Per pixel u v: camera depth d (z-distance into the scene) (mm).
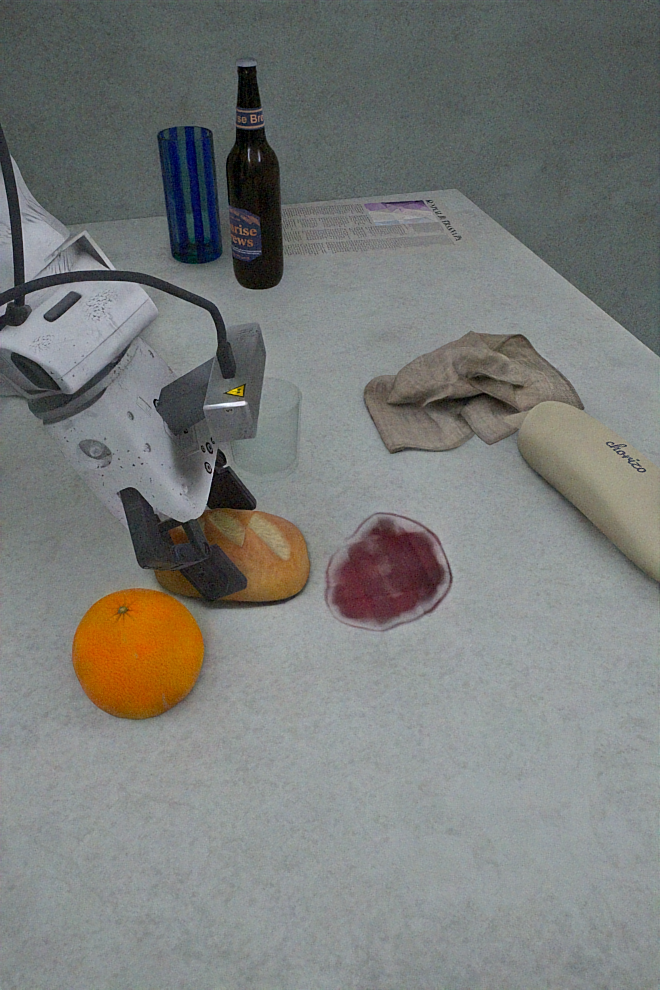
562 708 513
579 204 1380
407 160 1259
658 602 584
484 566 614
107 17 1049
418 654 547
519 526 649
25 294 407
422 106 1218
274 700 518
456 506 669
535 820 454
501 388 768
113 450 473
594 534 642
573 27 1209
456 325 920
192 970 394
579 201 1377
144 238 1123
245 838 446
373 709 513
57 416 473
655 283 1516
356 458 721
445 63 1191
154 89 1111
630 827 451
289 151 1205
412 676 533
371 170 1254
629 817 456
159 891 424
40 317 423
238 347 502
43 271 428
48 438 746
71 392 411
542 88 1249
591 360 857
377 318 933
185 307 956
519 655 546
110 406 465
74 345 404
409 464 714
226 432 468
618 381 824
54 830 450
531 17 1185
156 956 399
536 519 656
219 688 525
